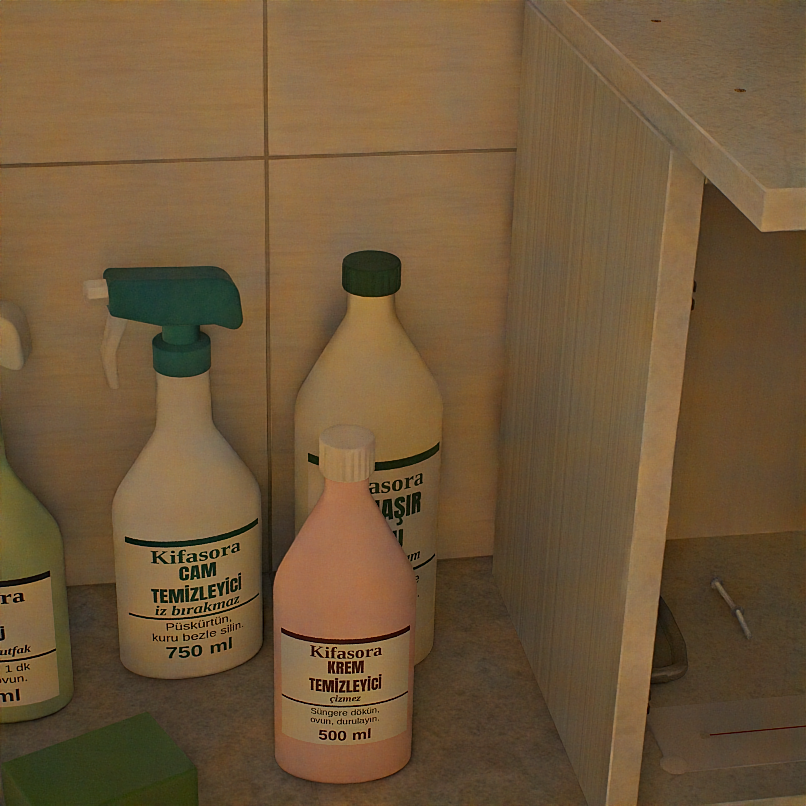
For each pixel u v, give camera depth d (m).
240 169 1.060
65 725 1.035
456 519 1.201
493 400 1.164
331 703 0.965
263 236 1.082
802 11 0.938
